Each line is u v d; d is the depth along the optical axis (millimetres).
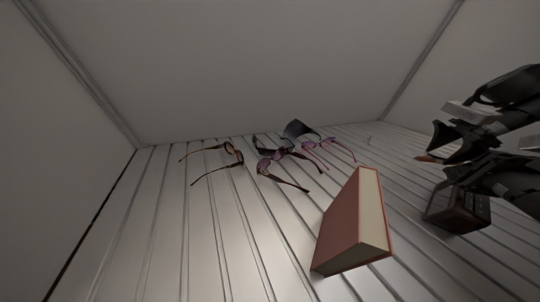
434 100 723
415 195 384
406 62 710
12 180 195
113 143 413
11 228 182
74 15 304
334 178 430
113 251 251
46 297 613
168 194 351
